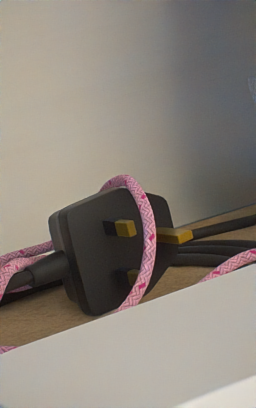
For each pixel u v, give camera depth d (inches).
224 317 14.28
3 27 25.49
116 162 26.75
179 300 15.34
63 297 22.12
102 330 14.80
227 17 27.41
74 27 26.07
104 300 20.47
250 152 27.97
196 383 12.36
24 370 13.94
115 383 12.87
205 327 14.07
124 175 20.81
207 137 27.52
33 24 25.72
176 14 26.94
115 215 20.54
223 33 27.42
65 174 26.33
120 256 20.63
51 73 25.98
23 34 25.66
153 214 21.01
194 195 27.54
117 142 26.71
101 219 20.38
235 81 27.65
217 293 15.29
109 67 26.46
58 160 26.23
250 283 15.41
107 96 26.51
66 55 26.07
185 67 27.15
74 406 12.47
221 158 27.71
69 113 26.22
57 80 26.05
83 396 12.70
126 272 20.29
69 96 26.18
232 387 12.15
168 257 21.23
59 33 25.96
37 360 14.20
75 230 20.08
